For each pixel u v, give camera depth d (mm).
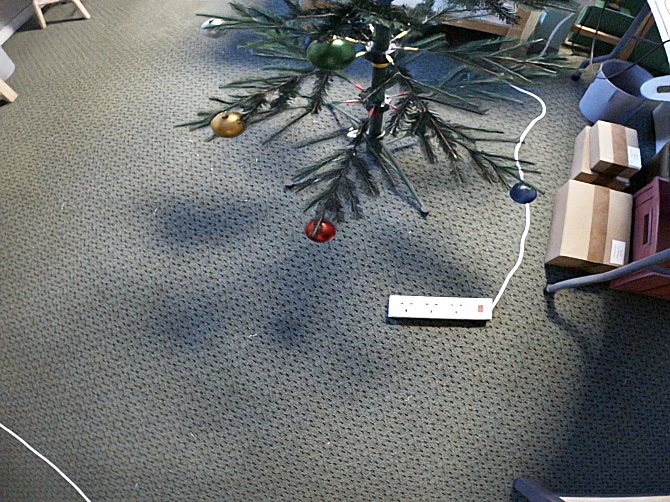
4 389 1075
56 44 1591
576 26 1410
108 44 1561
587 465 1019
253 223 1268
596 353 1138
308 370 1131
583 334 1158
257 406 1095
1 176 1338
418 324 1173
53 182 1323
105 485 984
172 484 1002
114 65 1508
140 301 1189
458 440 1062
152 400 1092
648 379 1105
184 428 1066
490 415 1085
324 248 1244
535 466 1027
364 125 989
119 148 1362
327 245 1247
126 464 1017
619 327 1162
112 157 1351
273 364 1135
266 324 1172
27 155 1366
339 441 1064
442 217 1275
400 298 1157
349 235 1256
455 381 1120
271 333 1164
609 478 998
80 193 1306
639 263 839
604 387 1102
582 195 1174
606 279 987
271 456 1045
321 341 1157
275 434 1068
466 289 1205
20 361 1112
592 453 1032
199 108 1412
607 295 1196
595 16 1348
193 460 1033
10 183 1326
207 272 1219
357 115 1394
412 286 1208
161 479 1006
